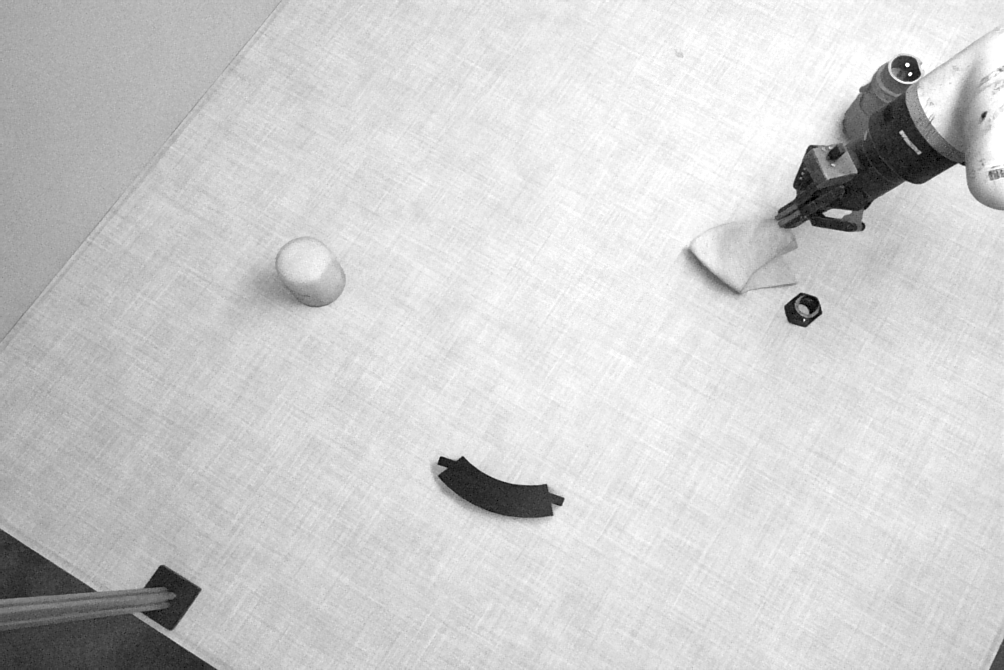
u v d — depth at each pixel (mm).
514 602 1101
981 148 806
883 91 1139
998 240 1234
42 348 1183
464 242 1227
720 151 1267
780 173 1258
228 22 1243
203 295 1204
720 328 1197
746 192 1250
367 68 1298
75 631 1839
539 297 1207
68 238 1192
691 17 1324
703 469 1147
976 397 1175
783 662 1085
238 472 1141
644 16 1324
